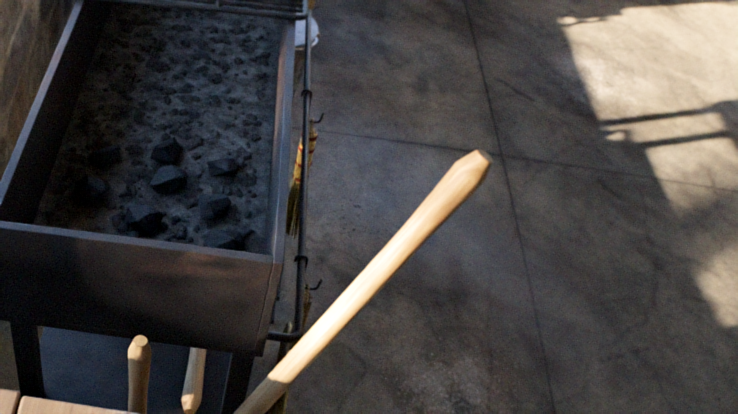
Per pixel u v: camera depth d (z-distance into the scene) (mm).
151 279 960
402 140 2330
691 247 2058
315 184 2200
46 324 1060
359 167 2249
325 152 2290
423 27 2743
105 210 1163
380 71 2559
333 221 2107
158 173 1183
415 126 2374
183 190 1193
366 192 2181
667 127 2404
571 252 2041
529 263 2014
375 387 1770
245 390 1129
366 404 1741
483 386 1770
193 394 1222
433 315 1902
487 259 2022
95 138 1269
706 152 2327
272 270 914
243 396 1140
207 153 1246
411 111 2422
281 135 1056
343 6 2824
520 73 2572
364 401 1746
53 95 1157
